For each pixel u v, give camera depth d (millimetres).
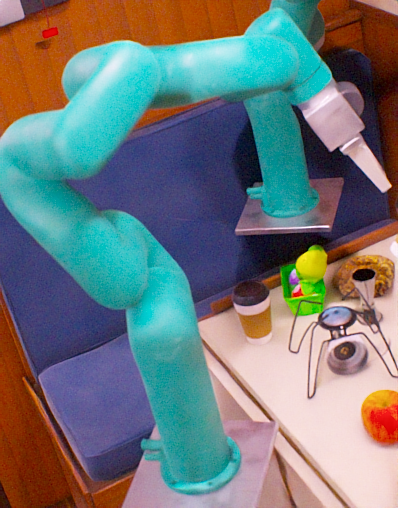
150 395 1425
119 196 2228
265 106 1979
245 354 1763
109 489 2011
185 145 2240
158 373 1379
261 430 1570
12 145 1262
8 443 2475
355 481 1458
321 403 1615
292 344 1760
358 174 2475
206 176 2298
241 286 1755
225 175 2319
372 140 2451
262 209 2138
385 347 1700
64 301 2276
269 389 1670
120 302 1324
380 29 2288
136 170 2216
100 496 2009
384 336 1726
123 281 1308
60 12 2092
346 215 2512
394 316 1767
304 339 1765
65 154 1183
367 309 1753
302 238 2485
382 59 2331
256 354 1757
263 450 1531
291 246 2480
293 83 1501
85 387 2205
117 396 2155
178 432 1438
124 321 2367
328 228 2044
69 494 2619
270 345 1770
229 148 2290
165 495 1493
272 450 1614
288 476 1586
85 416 2121
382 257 1871
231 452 1527
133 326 1359
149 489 1511
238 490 1471
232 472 1491
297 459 1557
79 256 1279
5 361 2377
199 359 1394
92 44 2149
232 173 2325
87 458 2021
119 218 1382
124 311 2355
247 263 2444
